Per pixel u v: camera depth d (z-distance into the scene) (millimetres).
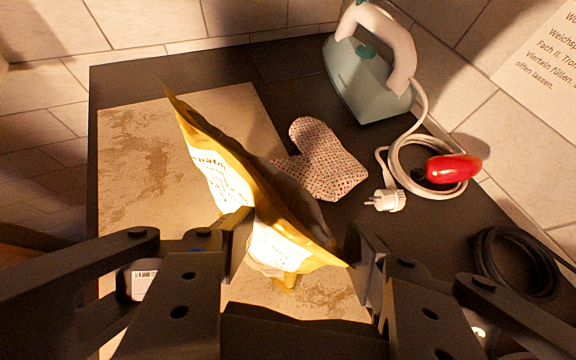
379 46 488
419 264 66
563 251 306
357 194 351
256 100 440
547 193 302
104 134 370
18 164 577
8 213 703
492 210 356
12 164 571
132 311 60
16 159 564
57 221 827
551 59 262
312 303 268
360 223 102
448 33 355
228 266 79
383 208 316
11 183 617
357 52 415
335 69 466
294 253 131
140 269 61
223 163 142
